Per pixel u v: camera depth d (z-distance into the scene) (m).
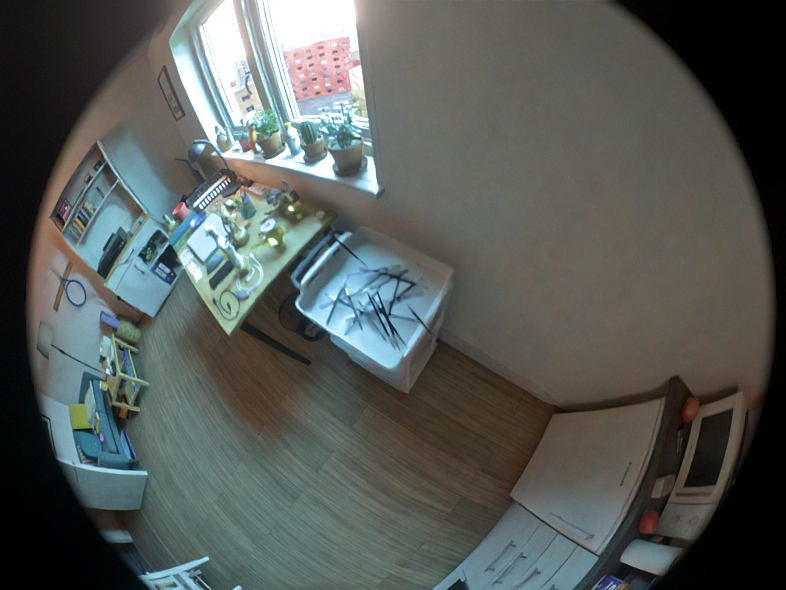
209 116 0.800
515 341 0.900
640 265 0.307
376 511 0.969
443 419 1.188
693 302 0.219
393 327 0.626
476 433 1.142
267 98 0.626
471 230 0.584
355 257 0.710
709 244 0.127
